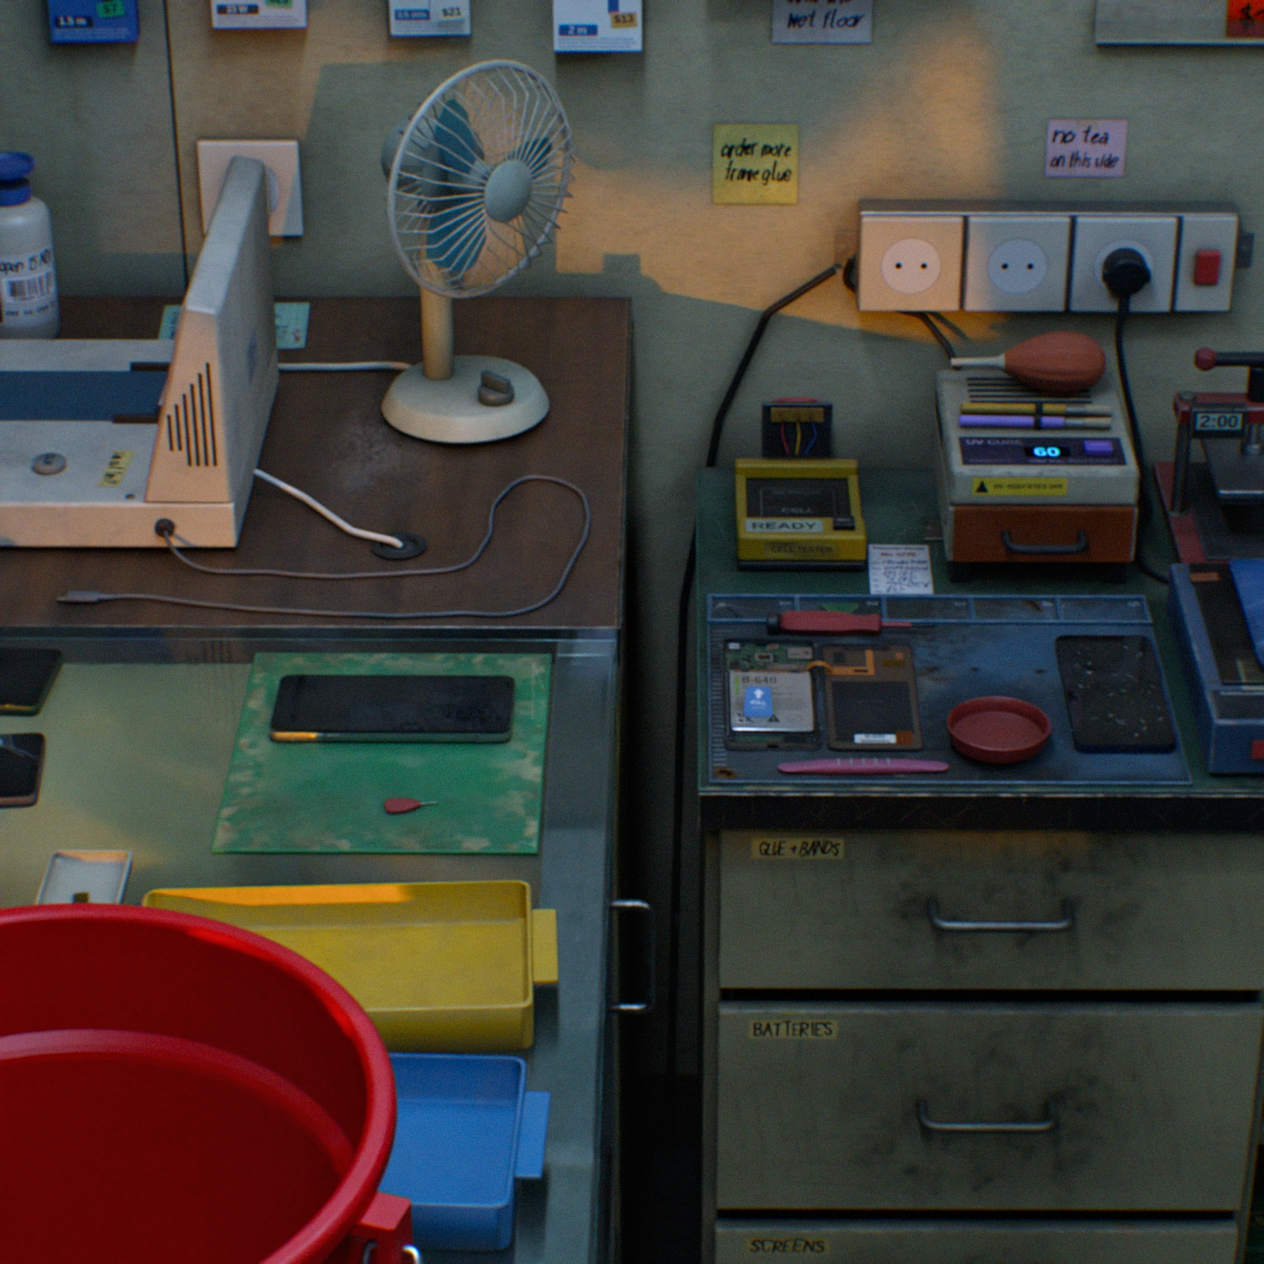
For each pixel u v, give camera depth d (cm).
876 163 263.9
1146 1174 250.6
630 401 275.1
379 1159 127.3
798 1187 251.7
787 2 256.9
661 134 262.9
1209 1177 250.7
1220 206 264.0
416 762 203.9
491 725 205.9
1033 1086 246.4
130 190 266.0
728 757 234.4
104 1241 149.0
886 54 259.2
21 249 254.9
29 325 258.2
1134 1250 254.5
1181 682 244.1
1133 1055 244.8
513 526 232.3
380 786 201.5
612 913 228.8
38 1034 144.6
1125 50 258.8
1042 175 264.3
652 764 293.3
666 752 292.7
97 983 143.6
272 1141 142.5
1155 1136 248.7
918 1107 246.4
